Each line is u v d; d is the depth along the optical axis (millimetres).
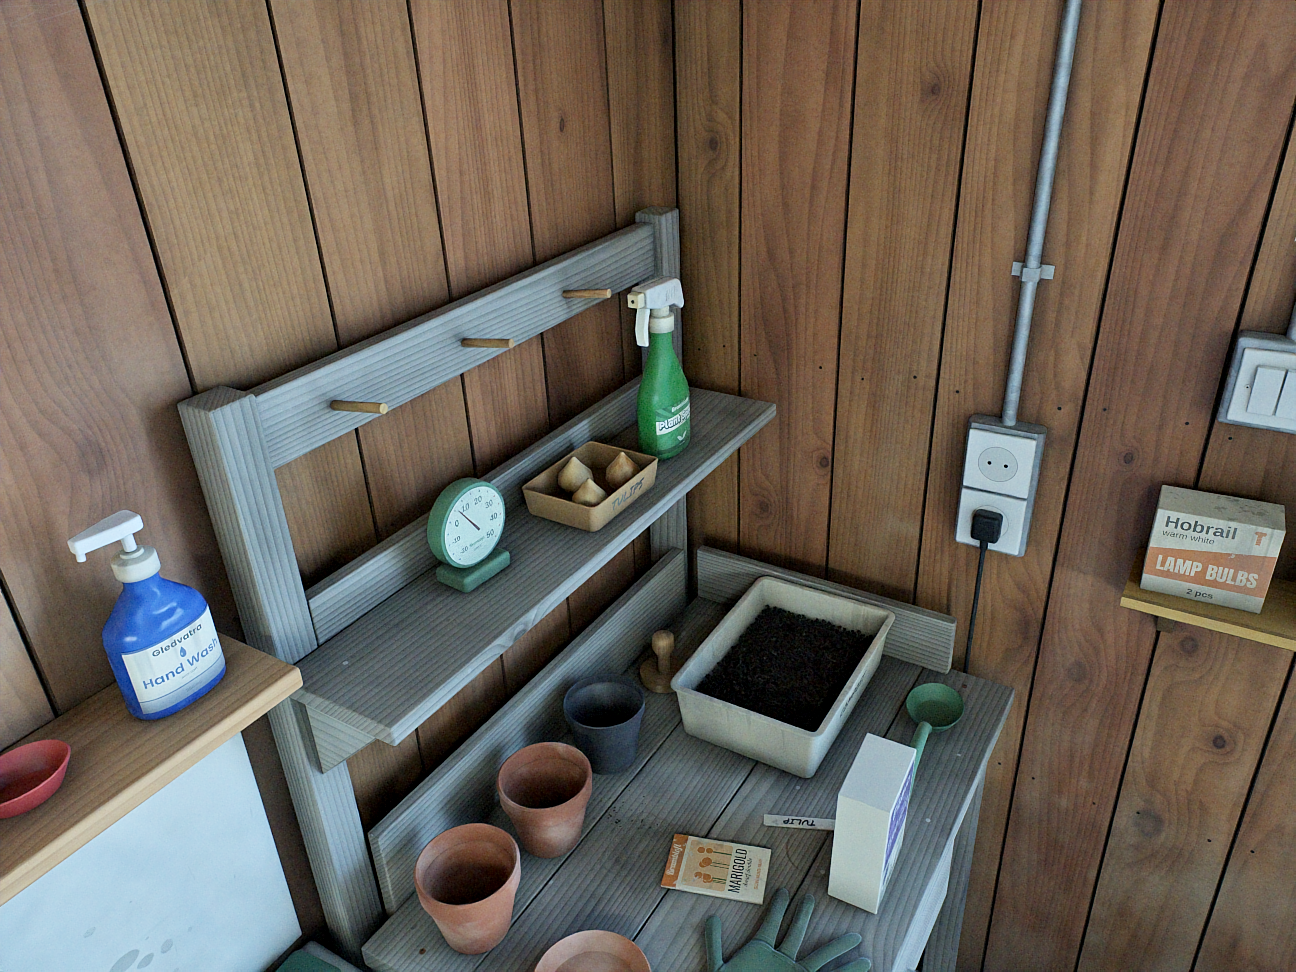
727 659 1402
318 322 931
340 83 895
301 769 979
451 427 1124
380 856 1072
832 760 1281
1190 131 1071
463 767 1160
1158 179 1106
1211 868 1445
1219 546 1144
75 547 710
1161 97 1072
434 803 1127
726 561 1546
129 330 778
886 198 1272
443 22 982
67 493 765
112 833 860
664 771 1276
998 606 1441
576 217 1236
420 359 997
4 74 668
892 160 1248
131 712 785
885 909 1085
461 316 1034
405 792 1201
